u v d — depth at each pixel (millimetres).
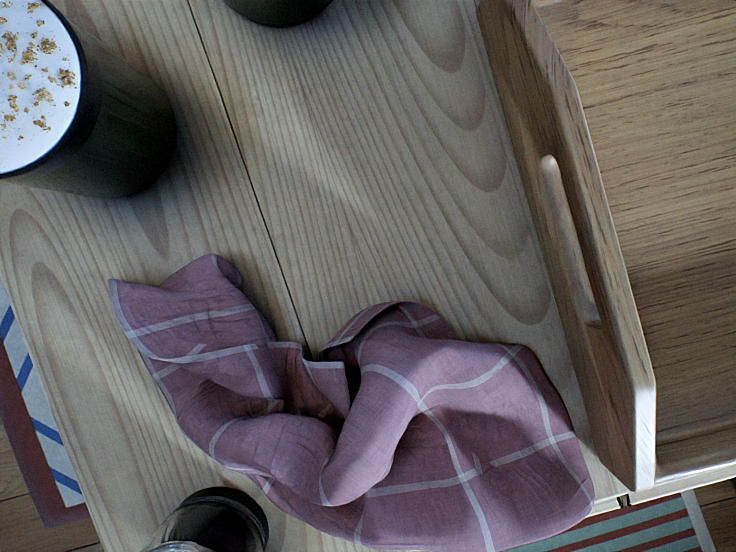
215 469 296
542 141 236
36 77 185
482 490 262
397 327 267
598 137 273
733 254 276
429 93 281
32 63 184
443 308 289
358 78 281
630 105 272
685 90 271
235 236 288
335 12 279
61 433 296
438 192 284
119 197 287
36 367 294
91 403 295
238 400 271
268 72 282
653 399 221
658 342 280
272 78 282
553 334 289
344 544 298
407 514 258
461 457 267
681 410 282
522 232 285
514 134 271
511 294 287
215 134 284
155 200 287
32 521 1093
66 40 188
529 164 262
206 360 242
